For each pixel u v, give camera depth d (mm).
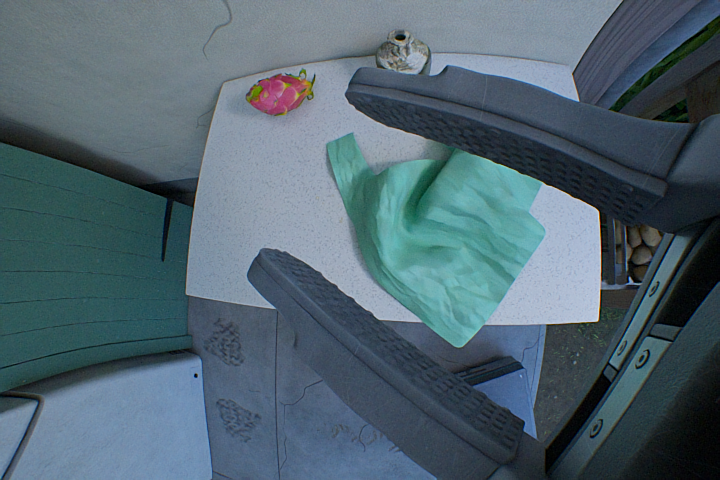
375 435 1216
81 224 835
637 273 827
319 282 100
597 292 389
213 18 402
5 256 670
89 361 850
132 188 1077
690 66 485
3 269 669
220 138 575
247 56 528
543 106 59
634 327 54
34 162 710
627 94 918
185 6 369
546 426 1062
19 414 653
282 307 88
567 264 408
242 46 493
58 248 765
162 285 1284
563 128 56
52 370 758
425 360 80
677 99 536
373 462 1195
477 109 69
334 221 496
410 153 485
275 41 489
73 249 809
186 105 695
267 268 95
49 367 752
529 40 418
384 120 106
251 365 1384
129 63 485
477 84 70
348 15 426
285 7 399
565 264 409
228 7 382
